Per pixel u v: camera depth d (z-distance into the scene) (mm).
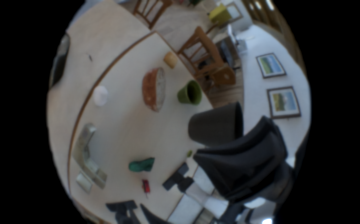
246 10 1524
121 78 293
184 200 1368
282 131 361
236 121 396
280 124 416
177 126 457
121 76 292
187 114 505
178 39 1487
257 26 1532
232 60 1432
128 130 307
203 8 2912
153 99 298
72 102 133
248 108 955
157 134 386
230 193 61
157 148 380
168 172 404
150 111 372
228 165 67
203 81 1866
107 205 148
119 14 235
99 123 228
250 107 932
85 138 141
